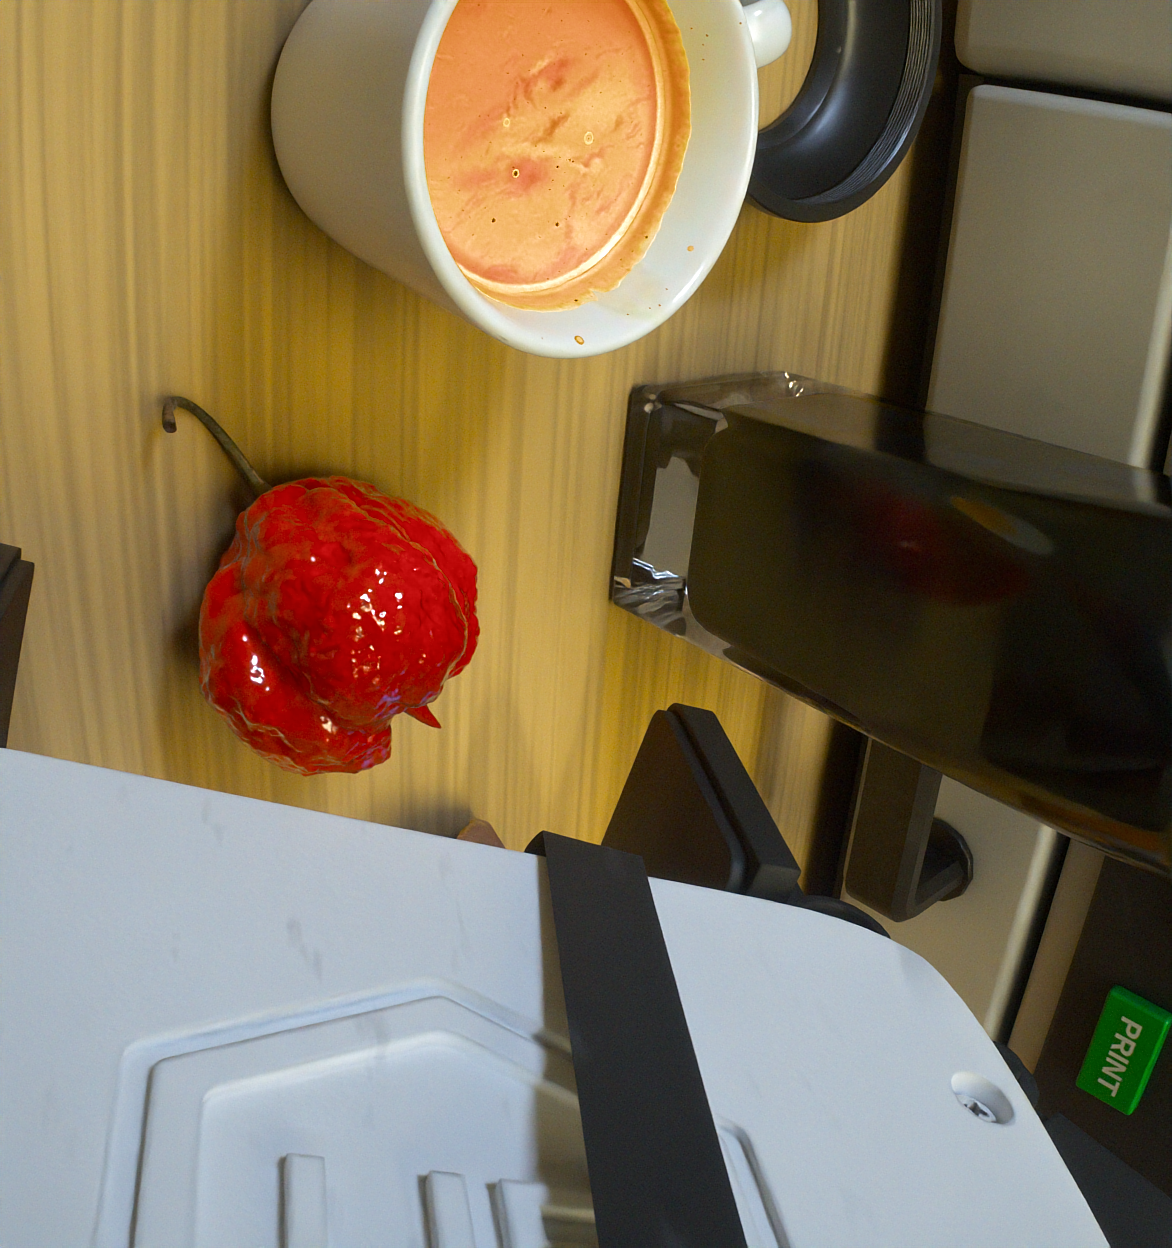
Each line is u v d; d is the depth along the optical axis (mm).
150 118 170
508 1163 69
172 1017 69
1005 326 288
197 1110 63
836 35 257
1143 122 249
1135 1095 307
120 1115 62
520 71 168
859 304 304
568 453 254
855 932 105
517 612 260
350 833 92
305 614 182
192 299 186
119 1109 62
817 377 303
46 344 172
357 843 91
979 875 334
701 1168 67
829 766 375
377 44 149
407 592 185
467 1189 66
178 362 188
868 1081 86
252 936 78
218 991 72
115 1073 63
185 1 166
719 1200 65
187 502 198
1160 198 251
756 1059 84
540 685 273
